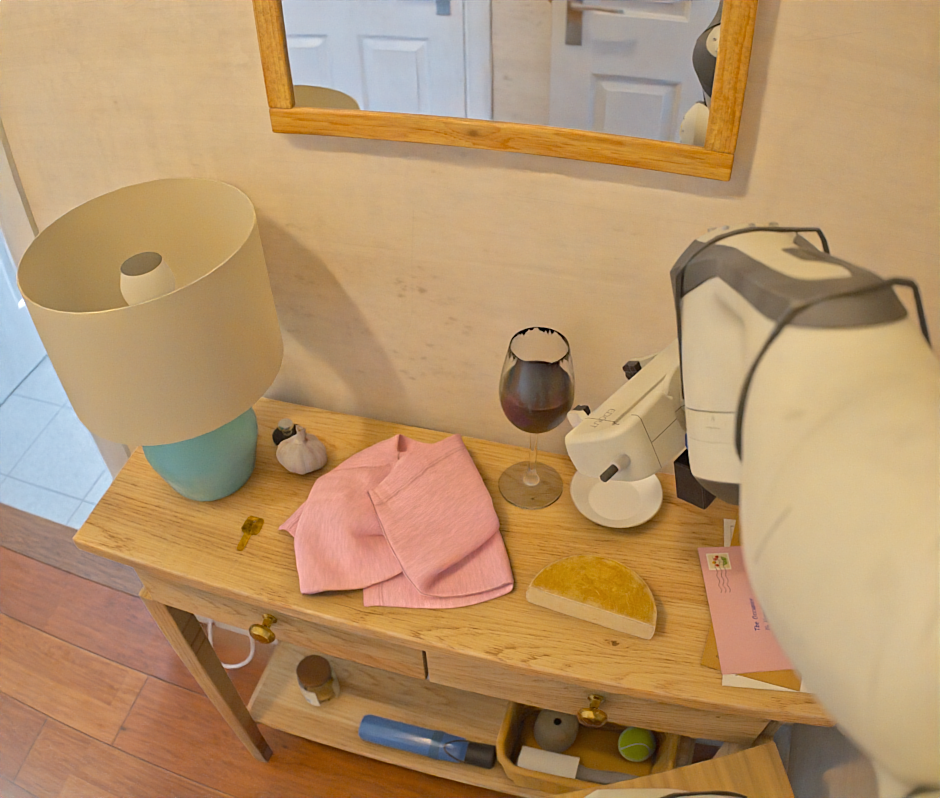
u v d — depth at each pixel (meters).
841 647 0.166
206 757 1.450
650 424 0.606
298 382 1.040
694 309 0.457
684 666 0.749
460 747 1.254
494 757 1.244
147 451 0.872
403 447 0.962
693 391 0.472
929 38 0.521
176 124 0.801
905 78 0.555
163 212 0.840
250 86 0.746
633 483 0.916
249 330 0.747
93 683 1.563
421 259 0.842
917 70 0.545
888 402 0.211
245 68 0.732
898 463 0.176
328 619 0.808
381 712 1.355
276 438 0.989
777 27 0.566
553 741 1.237
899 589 0.150
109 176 0.879
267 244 0.887
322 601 0.820
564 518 0.894
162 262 0.750
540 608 0.808
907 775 0.150
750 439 0.281
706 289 0.439
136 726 1.493
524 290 0.833
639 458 0.604
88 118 0.824
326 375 1.015
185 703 1.539
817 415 0.240
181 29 0.716
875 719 0.152
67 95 0.808
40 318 0.661
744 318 0.344
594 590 0.788
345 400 1.038
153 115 0.800
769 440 0.260
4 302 2.166
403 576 0.838
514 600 0.816
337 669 1.420
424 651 0.860
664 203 0.714
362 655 0.900
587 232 0.761
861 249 0.680
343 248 0.861
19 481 2.005
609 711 0.832
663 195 0.709
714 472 0.464
